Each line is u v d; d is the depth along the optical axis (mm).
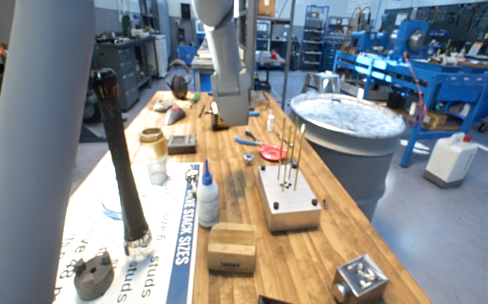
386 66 2751
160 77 5710
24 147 135
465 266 1477
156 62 5278
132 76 3660
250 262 367
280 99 2504
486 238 1699
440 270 1440
